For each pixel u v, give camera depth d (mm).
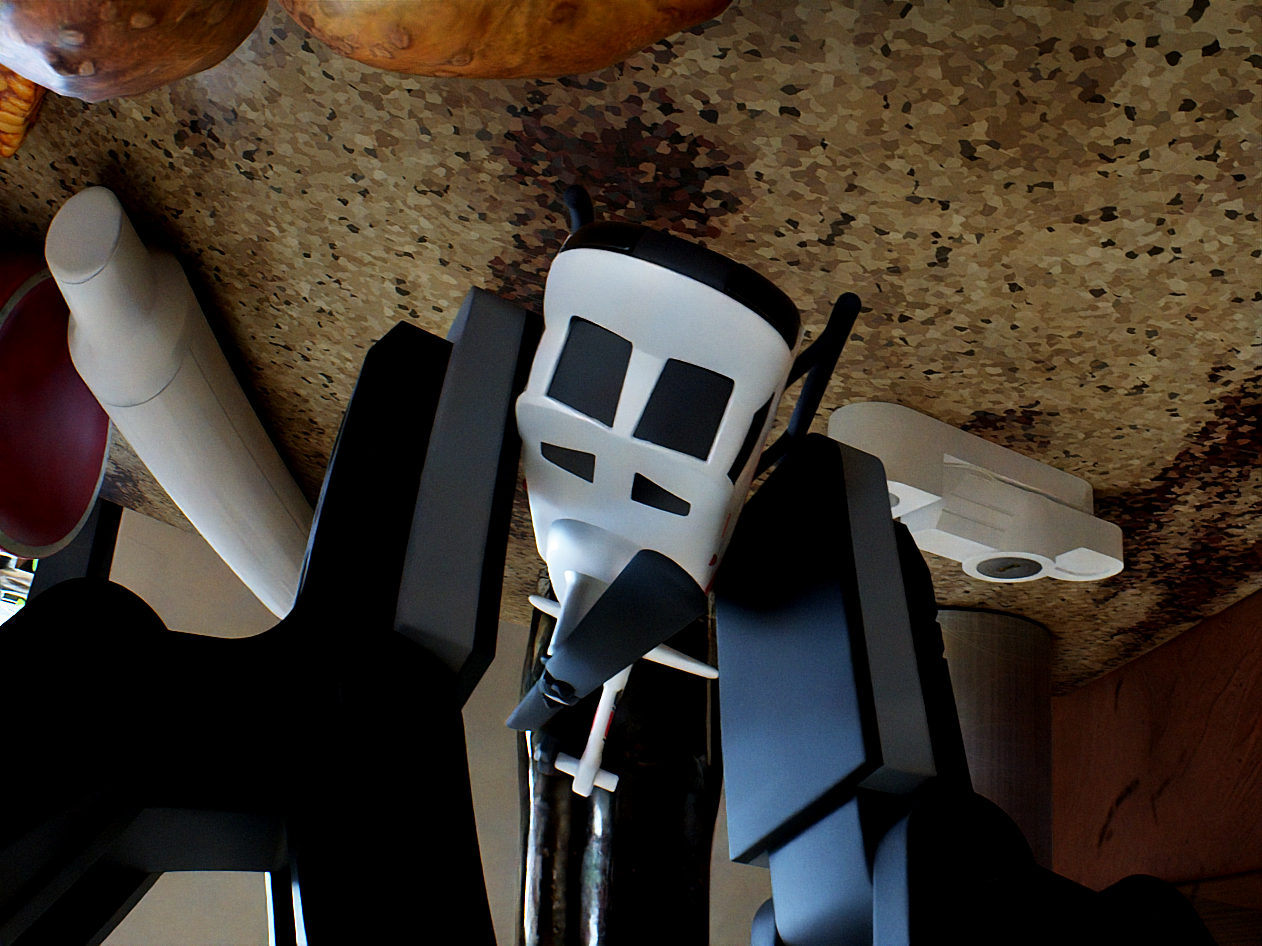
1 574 475
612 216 199
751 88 171
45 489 197
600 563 87
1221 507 310
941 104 174
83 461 219
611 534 86
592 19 112
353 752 50
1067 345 235
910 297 221
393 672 55
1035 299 221
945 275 214
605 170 188
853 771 78
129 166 181
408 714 53
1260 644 374
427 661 58
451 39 104
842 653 86
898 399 257
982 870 72
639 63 166
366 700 52
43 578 472
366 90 169
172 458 214
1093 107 174
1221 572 358
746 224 201
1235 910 333
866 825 77
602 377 74
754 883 568
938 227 201
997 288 218
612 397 74
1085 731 492
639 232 74
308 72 164
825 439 104
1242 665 382
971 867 72
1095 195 193
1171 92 171
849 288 218
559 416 74
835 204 196
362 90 168
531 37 110
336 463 69
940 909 69
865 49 164
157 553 522
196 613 517
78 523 213
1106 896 79
